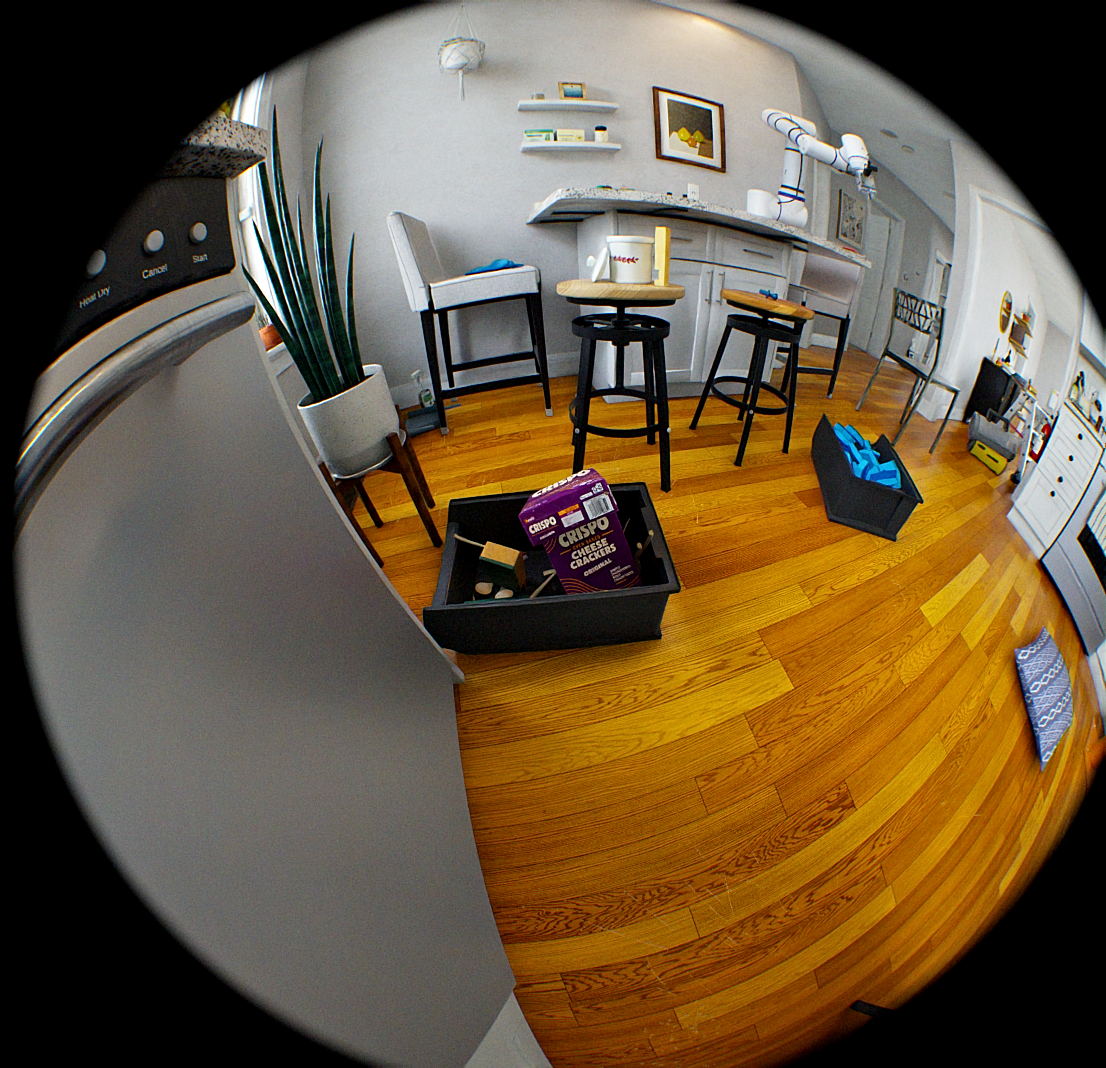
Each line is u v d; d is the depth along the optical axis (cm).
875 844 33.1
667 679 66.9
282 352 81.4
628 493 79.1
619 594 59.3
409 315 134.6
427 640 49.7
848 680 60.8
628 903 36.6
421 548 95.1
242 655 13.5
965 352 129.8
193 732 7.6
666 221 89.1
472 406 160.5
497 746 58.5
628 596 58.5
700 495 106.0
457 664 70.7
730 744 56.1
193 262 6.1
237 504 15.4
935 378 101.8
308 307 41.6
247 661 13.8
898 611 70.6
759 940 26.1
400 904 15.6
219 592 12.7
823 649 67.2
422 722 38.3
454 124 64.1
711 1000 17.1
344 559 30.1
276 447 20.2
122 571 5.5
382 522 102.5
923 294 224.5
